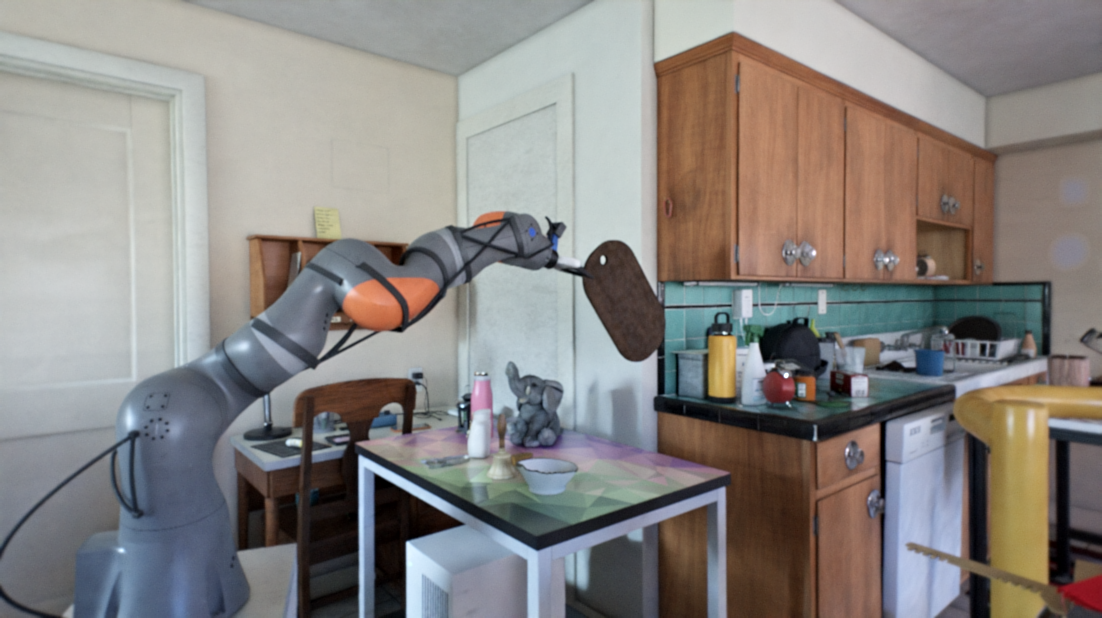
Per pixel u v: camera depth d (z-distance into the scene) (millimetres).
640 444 2054
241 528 2297
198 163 2229
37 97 2024
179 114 2204
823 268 2218
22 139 2011
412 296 1194
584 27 2241
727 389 1953
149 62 2147
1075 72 3001
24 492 2023
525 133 2523
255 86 2364
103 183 2143
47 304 2052
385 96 2707
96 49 2055
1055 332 3332
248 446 2146
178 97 2202
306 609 1965
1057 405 1460
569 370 2309
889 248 2591
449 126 2917
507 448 1823
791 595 1725
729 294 2358
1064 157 3295
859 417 1806
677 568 2040
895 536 1950
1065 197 3293
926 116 2810
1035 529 1077
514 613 1740
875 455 1925
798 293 2700
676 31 1986
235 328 2325
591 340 2235
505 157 2639
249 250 2346
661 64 2041
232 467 2324
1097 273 3201
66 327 2083
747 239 1896
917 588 2054
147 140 2213
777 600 1759
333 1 2201
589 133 2228
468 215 2884
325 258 1192
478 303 2827
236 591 1127
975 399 1304
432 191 2861
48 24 1978
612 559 2168
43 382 2048
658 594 2108
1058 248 3317
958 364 3229
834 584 1749
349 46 2590
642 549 2055
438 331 2888
